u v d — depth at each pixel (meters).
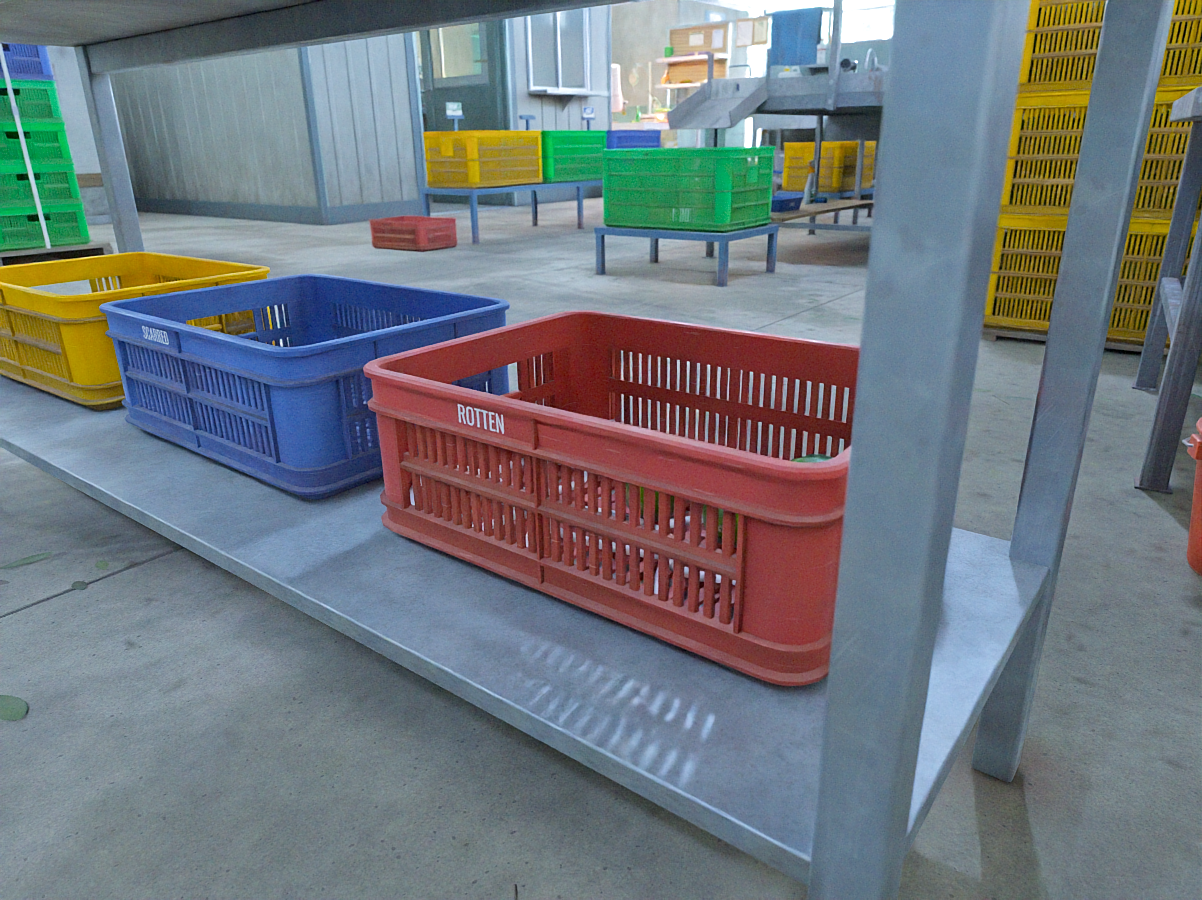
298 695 0.872
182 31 1.196
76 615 1.029
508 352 0.816
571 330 0.884
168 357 0.897
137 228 1.507
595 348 0.889
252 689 0.883
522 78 7.265
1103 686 0.862
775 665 0.506
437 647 0.569
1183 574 1.077
